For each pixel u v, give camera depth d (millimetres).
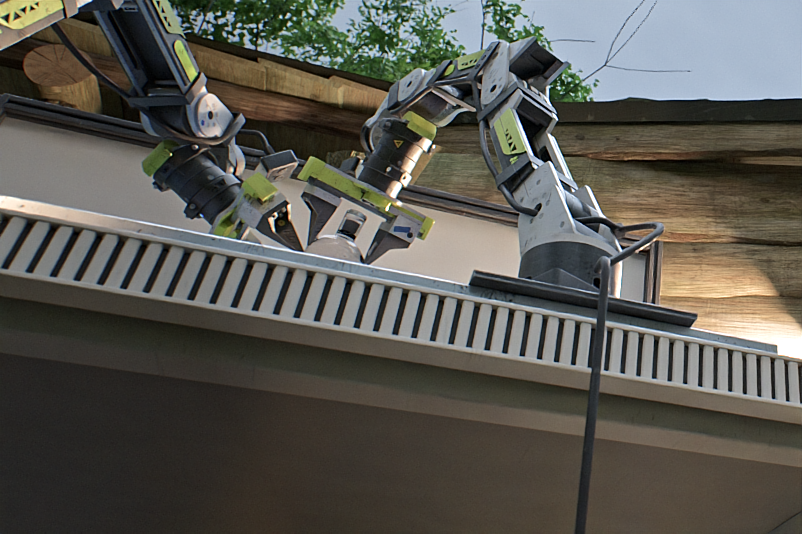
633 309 729
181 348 580
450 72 1162
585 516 557
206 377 601
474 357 622
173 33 1046
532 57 1104
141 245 572
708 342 701
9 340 555
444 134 2470
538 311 656
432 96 1228
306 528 991
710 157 2328
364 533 1010
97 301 552
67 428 758
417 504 932
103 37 2192
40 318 557
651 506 950
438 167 2303
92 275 547
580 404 671
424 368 638
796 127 2336
